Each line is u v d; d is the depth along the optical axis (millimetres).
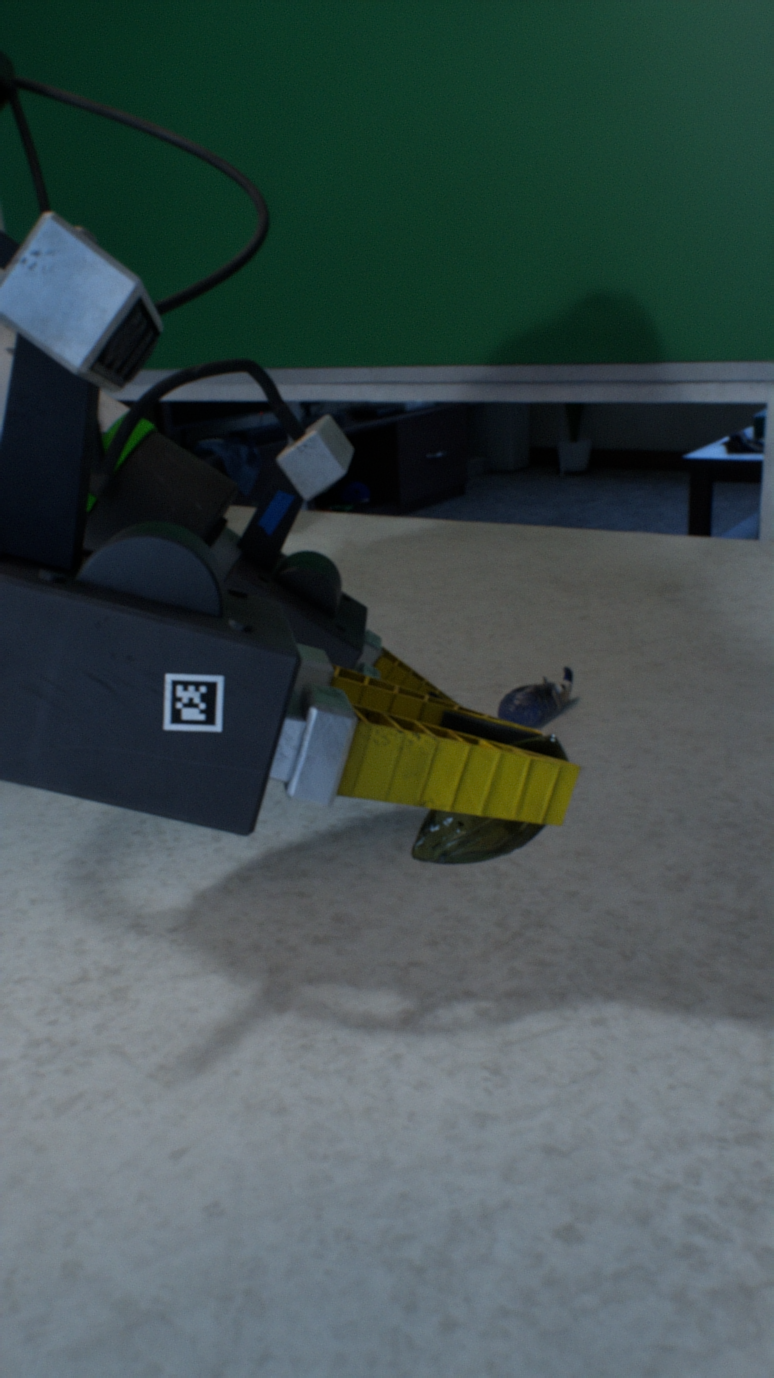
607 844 564
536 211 1745
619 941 480
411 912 511
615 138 1649
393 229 1885
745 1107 380
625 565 1118
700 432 6021
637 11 1582
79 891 546
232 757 268
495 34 1698
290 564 585
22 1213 352
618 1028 424
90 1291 323
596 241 1709
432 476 5411
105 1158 373
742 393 1675
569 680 756
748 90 1537
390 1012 441
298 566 575
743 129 1554
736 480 3518
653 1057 407
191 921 514
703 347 1670
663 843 562
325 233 1957
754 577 1048
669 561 1124
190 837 595
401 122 1821
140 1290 322
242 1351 302
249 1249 334
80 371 248
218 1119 388
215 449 4108
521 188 1747
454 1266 325
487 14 1696
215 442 4209
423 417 5268
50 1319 314
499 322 1832
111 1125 388
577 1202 345
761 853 547
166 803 268
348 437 5233
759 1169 354
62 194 2254
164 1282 324
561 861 550
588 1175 355
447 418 5456
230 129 1998
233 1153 372
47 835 606
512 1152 366
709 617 932
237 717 266
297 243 1994
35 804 645
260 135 1969
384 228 1893
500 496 5646
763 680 780
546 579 1081
